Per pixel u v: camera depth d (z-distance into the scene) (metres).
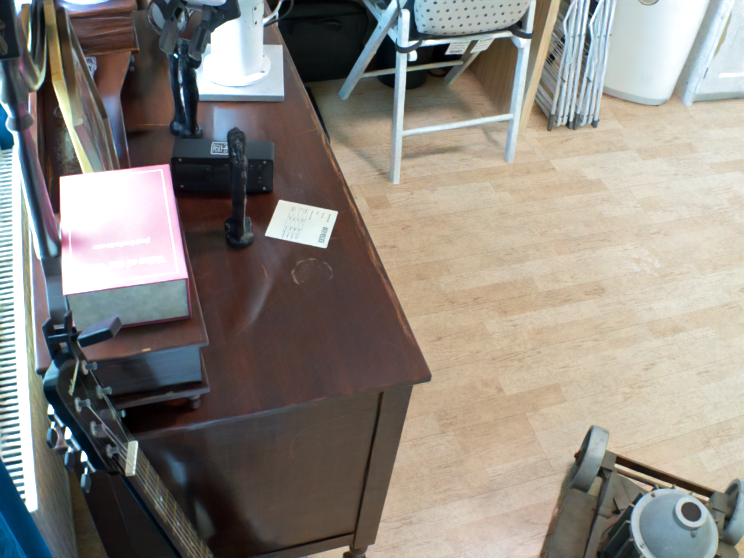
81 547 1.642
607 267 2.406
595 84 2.721
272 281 1.182
